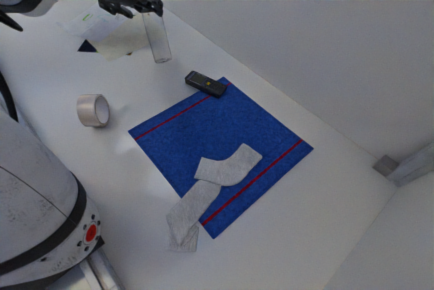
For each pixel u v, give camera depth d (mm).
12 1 417
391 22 449
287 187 602
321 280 492
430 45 430
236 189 593
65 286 482
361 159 650
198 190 586
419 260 302
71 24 980
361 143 663
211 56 883
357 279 388
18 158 208
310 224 554
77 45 907
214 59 874
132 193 589
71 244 286
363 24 485
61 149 655
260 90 791
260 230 544
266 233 541
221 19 815
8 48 881
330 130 703
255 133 689
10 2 418
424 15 417
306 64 651
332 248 526
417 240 338
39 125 699
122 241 528
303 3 556
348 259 496
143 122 705
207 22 886
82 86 788
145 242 528
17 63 842
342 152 662
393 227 435
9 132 206
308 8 554
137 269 499
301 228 548
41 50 886
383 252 388
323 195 593
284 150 658
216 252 518
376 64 510
